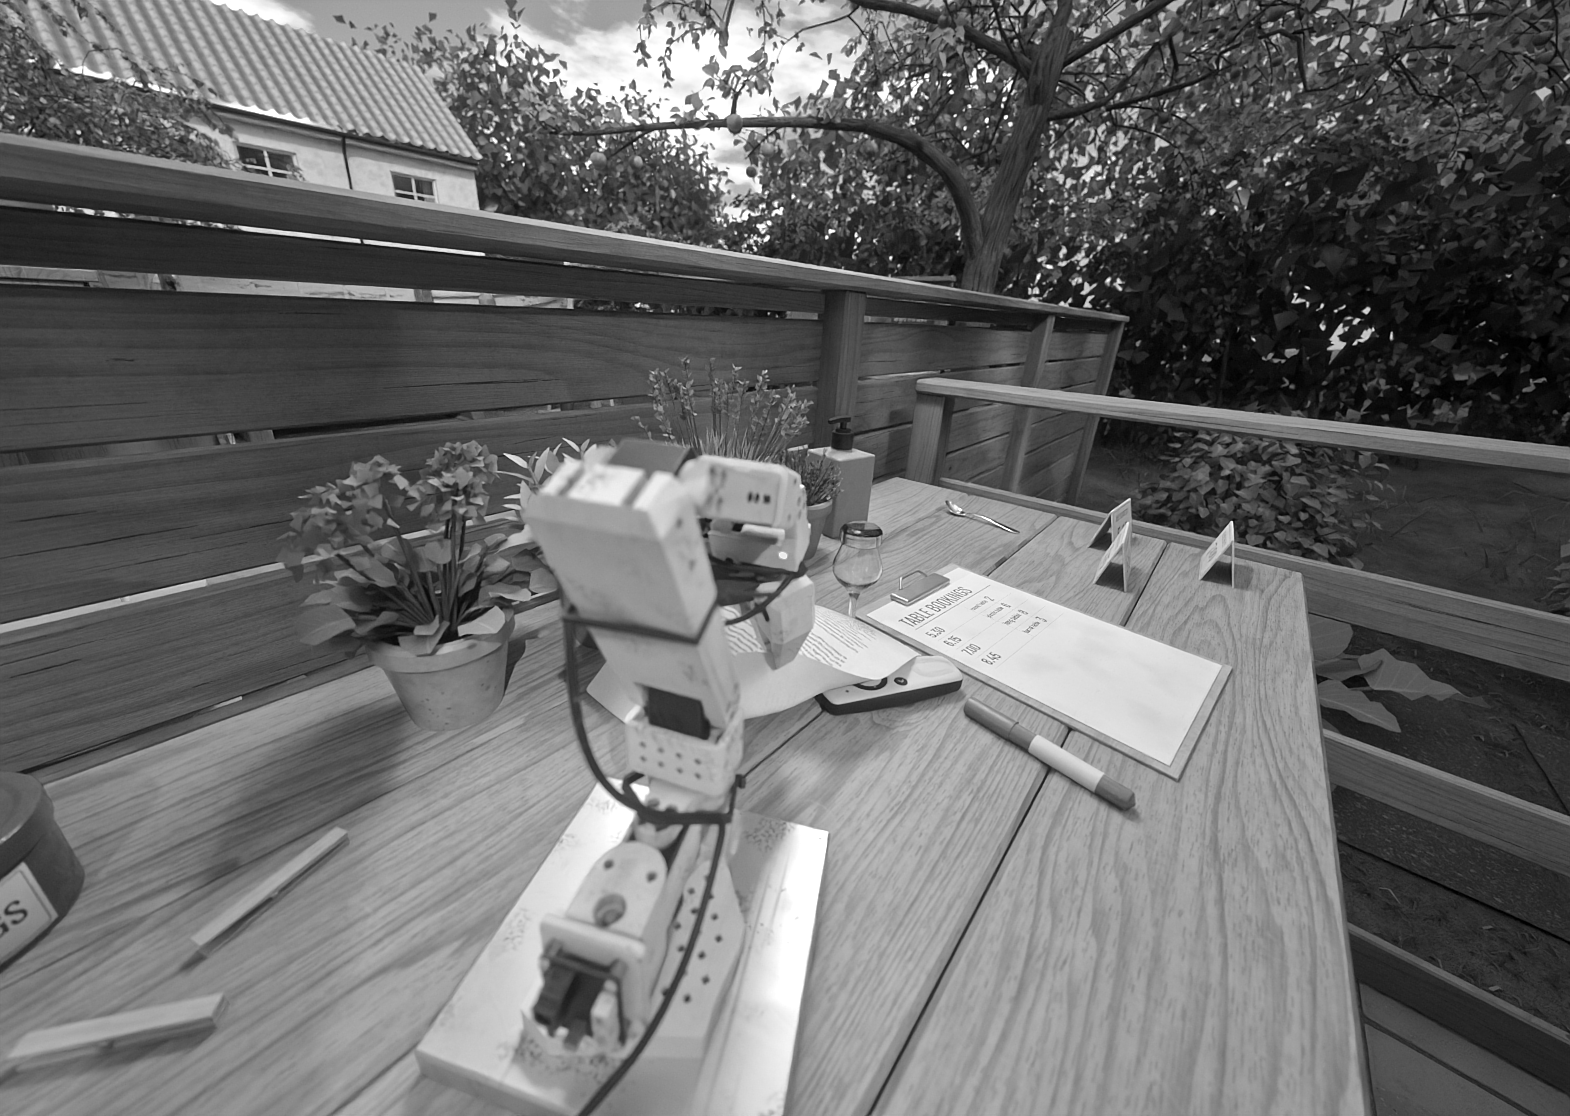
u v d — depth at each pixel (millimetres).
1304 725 490
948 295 1282
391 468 376
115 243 407
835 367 1071
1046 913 322
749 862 325
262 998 266
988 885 349
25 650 429
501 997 256
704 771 262
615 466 198
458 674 413
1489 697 1992
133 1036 245
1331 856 366
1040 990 284
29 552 417
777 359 994
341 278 509
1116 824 383
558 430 713
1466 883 1296
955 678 503
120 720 479
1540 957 1154
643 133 2817
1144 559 835
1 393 388
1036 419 2334
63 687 449
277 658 553
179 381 451
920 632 599
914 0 14401
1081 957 300
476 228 523
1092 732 464
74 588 439
